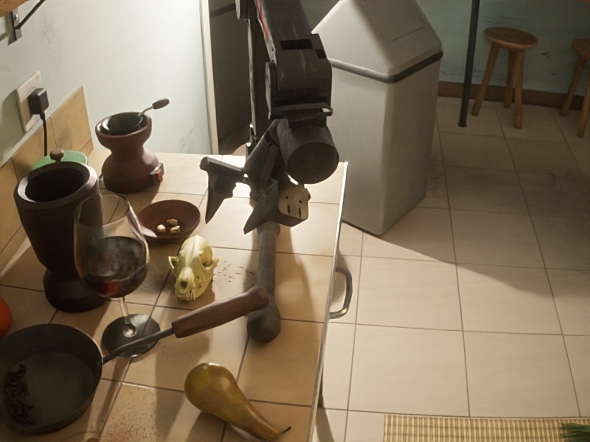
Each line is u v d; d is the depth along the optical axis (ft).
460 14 9.786
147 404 2.414
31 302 2.909
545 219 7.542
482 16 9.740
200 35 6.689
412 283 6.588
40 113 3.274
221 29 8.405
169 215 3.472
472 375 5.482
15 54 3.079
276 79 2.306
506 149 9.077
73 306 2.825
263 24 2.579
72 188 2.843
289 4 2.516
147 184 3.753
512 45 8.861
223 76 8.803
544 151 9.044
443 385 5.401
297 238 3.350
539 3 9.420
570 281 6.532
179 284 2.777
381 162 6.685
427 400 5.265
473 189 8.135
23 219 2.568
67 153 3.321
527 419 5.007
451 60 10.284
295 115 2.335
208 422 2.347
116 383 2.502
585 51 8.798
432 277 6.663
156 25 5.278
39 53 3.345
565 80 10.122
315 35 2.371
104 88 4.344
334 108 6.772
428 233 7.329
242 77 9.200
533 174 8.468
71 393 2.433
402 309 6.256
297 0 2.540
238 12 2.962
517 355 5.658
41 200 2.795
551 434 4.821
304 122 2.317
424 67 6.532
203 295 2.975
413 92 6.553
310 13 10.164
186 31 6.168
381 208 7.017
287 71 2.266
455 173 8.479
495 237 7.243
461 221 7.526
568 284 6.491
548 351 5.675
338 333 5.990
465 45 10.087
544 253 6.964
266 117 3.247
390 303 6.334
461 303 6.304
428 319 6.125
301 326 2.799
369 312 6.229
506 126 9.729
